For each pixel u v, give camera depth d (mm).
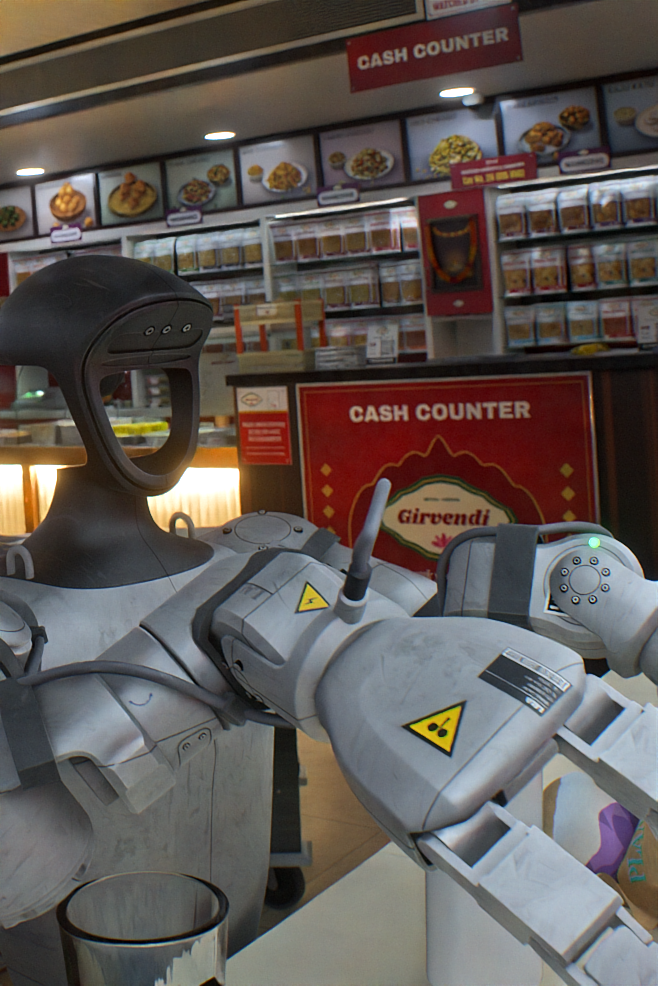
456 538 652
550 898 351
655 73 5364
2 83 6028
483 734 391
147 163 7356
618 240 5579
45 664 709
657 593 582
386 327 4439
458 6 4386
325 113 6204
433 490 4205
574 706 391
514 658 410
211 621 512
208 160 7081
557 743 396
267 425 4660
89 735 495
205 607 518
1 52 5863
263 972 715
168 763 505
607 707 395
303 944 746
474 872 369
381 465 4341
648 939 342
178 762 513
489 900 363
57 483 808
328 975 702
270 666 468
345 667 445
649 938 342
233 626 484
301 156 6670
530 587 609
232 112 6024
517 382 3996
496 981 635
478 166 5963
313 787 3335
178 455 793
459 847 376
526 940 356
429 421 4214
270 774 809
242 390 4734
